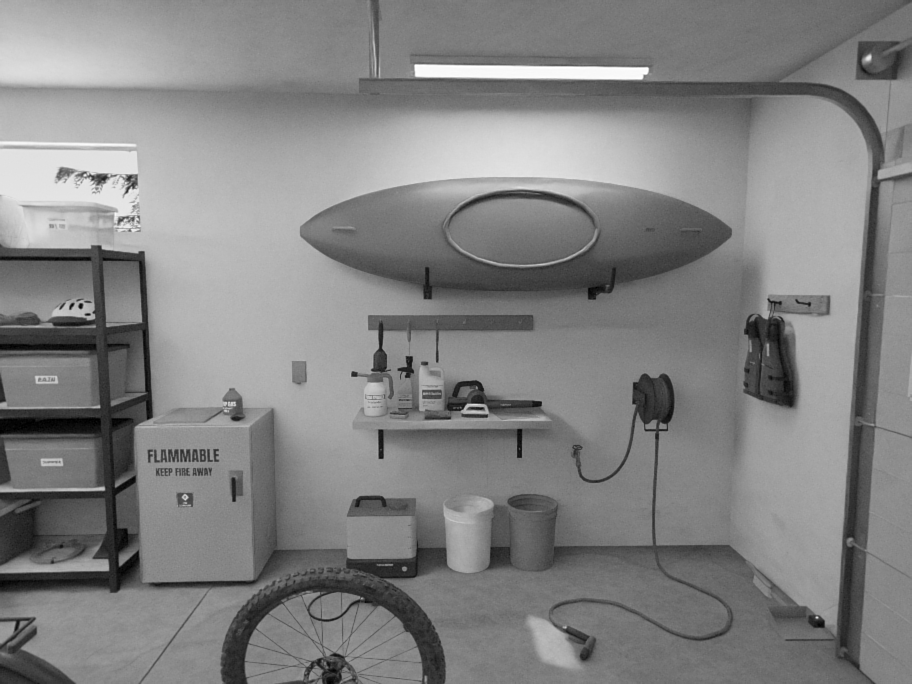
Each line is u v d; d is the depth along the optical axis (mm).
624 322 3695
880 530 2458
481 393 3569
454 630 2883
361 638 2817
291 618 2987
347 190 3562
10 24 2624
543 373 3710
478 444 3741
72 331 3100
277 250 3584
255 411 3563
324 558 3647
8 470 3346
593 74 3049
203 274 3584
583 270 3298
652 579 3395
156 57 2978
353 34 2695
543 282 3331
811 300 2988
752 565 3395
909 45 2414
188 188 3532
